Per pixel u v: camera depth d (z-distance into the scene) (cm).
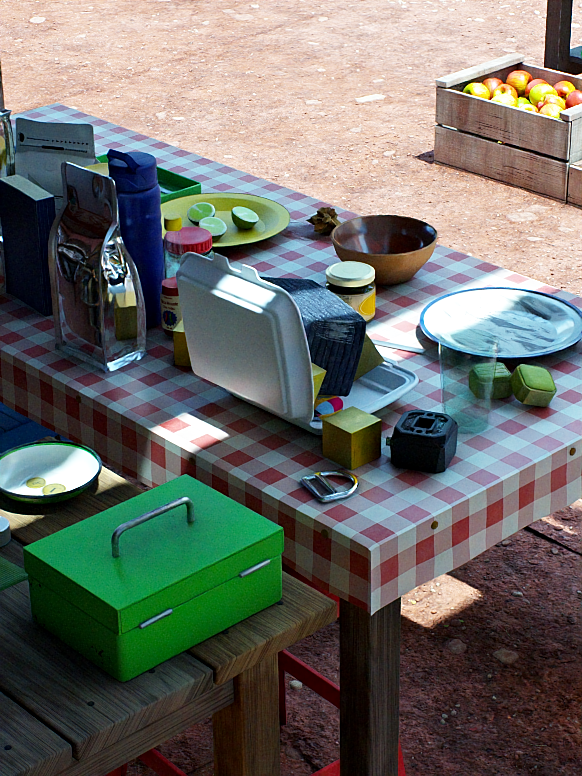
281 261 273.1
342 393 227.1
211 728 290.5
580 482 225.0
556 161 492.1
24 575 196.0
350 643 217.8
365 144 542.9
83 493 211.7
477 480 213.0
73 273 237.1
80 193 236.4
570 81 523.6
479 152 511.2
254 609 188.2
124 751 183.2
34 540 202.5
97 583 178.1
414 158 531.2
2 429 289.8
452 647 309.2
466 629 314.5
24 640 185.1
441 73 605.9
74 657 182.3
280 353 212.2
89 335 239.4
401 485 212.2
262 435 223.7
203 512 190.1
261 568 186.8
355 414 217.4
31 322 254.5
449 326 250.1
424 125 557.1
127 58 626.1
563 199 494.8
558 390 233.6
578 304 257.6
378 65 614.6
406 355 243.4
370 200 500.7
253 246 278.5
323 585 208.0
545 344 244.9
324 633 313.7
